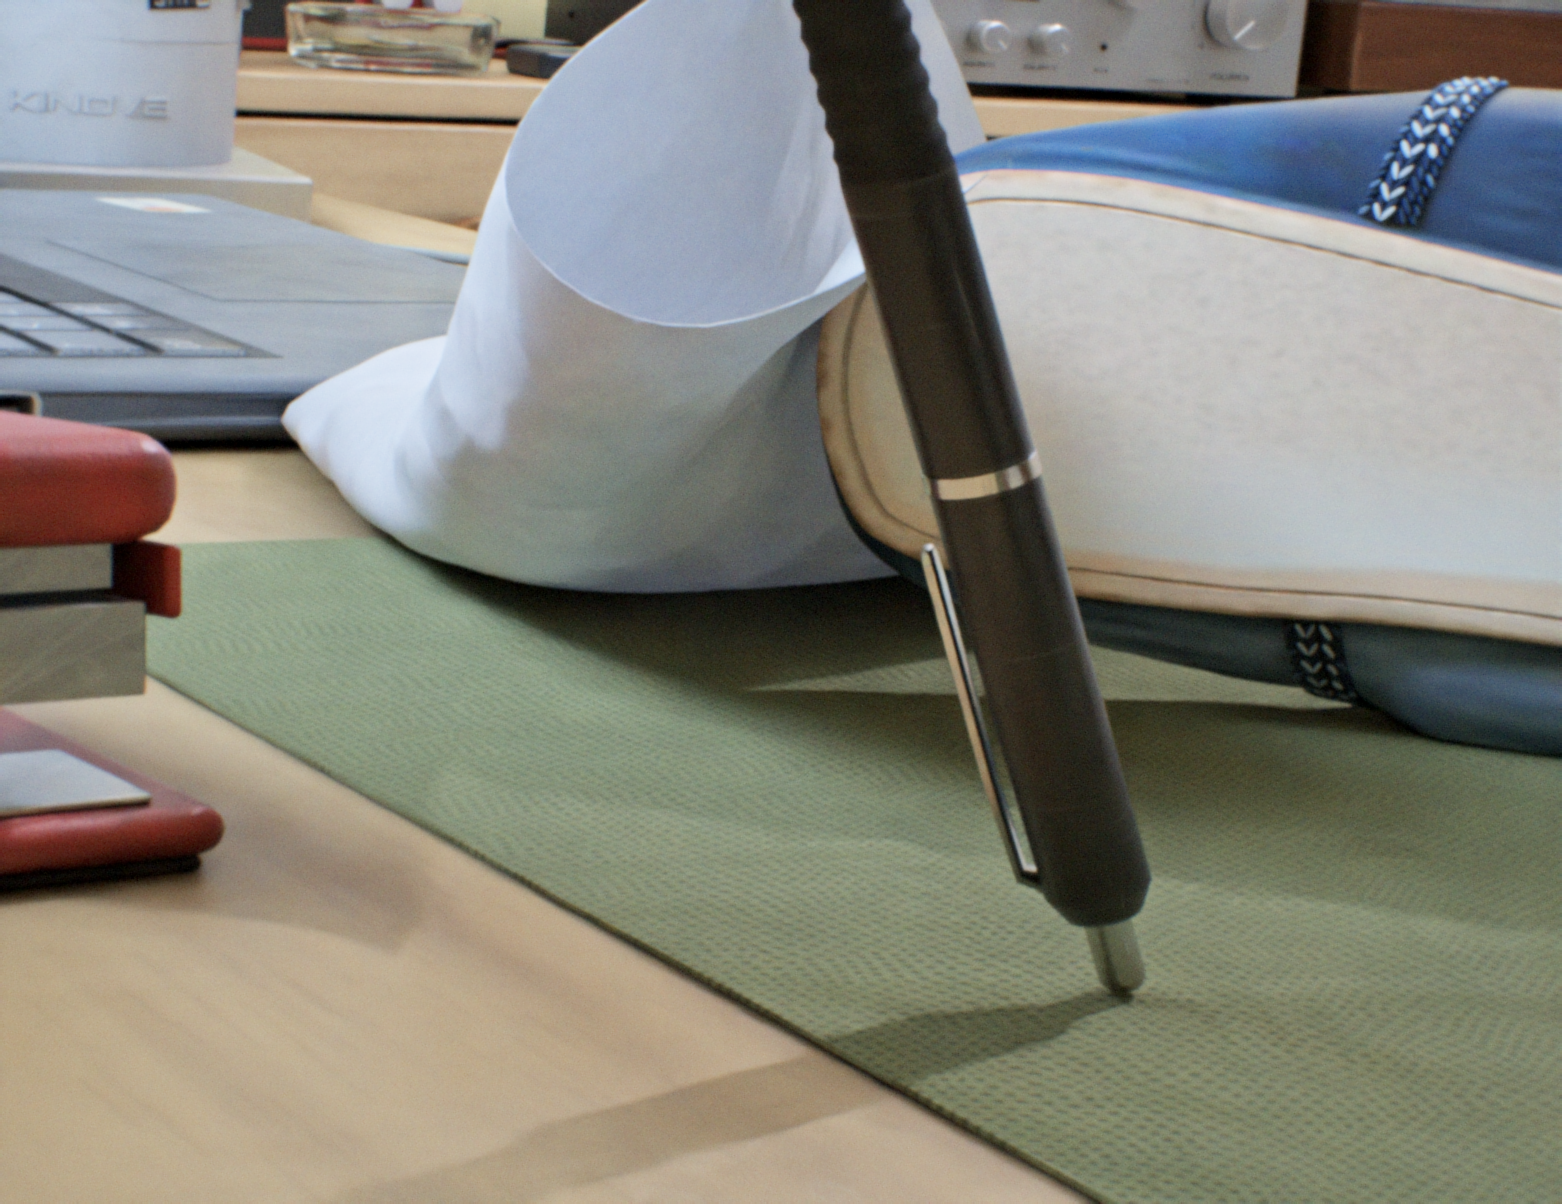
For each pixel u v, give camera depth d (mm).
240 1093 297
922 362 311
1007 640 321
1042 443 452
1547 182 435
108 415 606
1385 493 442
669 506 459
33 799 352
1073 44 2041
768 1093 306
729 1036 321
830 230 529
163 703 432
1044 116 2014
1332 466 443
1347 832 407
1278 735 454
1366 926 369
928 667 480
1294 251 438
